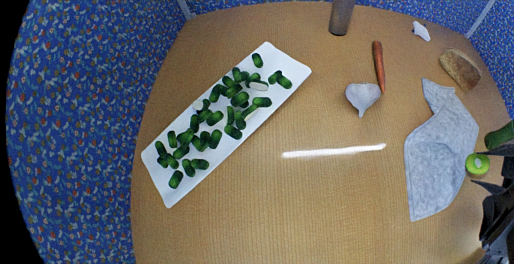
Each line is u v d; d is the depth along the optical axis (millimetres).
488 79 394
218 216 237
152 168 239
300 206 249
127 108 260
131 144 267
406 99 333
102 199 147
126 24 214
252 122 298
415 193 245
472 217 202
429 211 226
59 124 72
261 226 234
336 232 229
